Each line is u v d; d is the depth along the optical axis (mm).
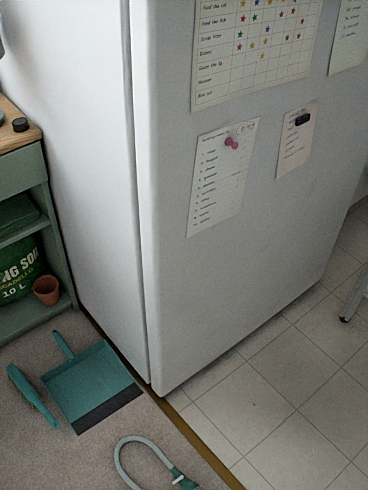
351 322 1486
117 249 908
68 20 617
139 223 785
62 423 1203
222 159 721
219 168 731
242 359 1378
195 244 830
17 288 1359
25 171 988
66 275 1338
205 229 821
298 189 984
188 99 584
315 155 938
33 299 1423
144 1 454
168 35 493
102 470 1111
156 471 1117
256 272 1113
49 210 1135
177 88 558
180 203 720
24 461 1113
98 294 1217
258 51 611
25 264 1335
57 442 1160
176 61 528
